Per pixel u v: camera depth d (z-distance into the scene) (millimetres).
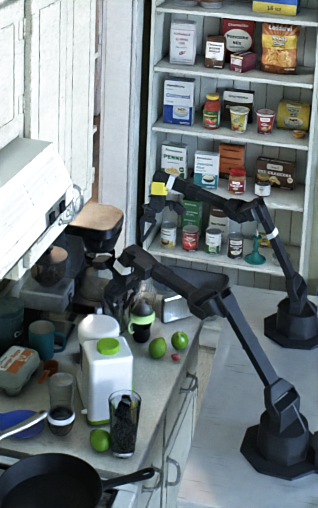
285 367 2737
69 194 2161
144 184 4603
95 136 7226
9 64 2046
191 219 4543
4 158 2052
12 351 2700
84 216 3030
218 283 4663
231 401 2572
